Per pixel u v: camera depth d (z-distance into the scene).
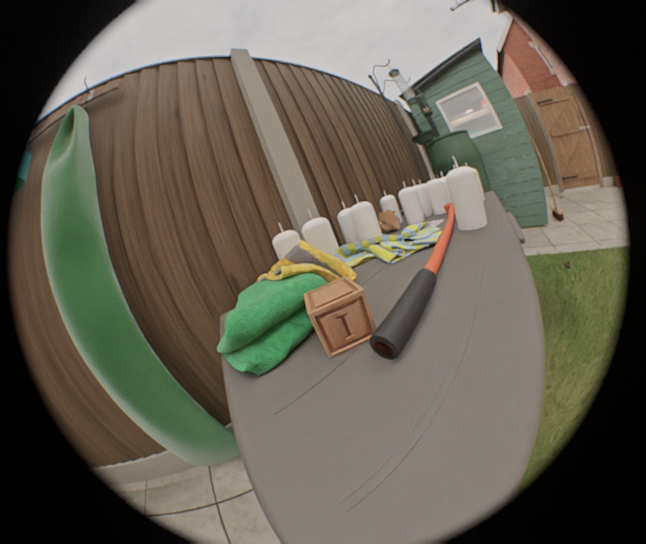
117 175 0.275
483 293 0.115
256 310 0.152
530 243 0.740
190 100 0.396
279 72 0.628
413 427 0.054
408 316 0.117
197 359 0.406
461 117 1.028
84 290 0.153
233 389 0.125
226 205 0.505
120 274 0.295
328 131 0.764
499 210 0.280
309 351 0.157
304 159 0.683
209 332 0.442
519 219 0.966
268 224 0.574
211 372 0.424
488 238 0.199
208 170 0.466
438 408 0.056
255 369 0.135
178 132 0.394
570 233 0.407
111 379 0.145
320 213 0.703
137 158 0.311
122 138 0.262
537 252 0.614
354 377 0.107
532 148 0.579
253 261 0.538
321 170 0.724
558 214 0.582
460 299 0.128
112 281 0.231
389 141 1.128
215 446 0.272
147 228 0.359
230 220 0.511
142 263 0.342
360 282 0.276
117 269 0.289
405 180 1.172
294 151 0.652
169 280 0.386
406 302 0.130
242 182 0.535
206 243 0.465
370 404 0.080
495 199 0.386
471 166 0.913
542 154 0.937
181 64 0.324
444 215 0.484
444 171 1.107
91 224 0.188
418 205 0.515
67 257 0.116
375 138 1.003
